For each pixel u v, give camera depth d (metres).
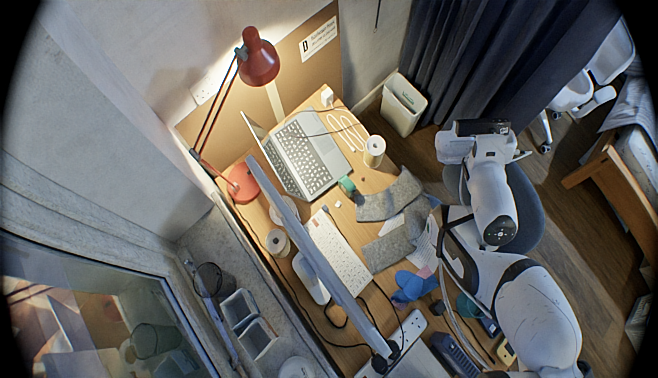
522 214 0.980
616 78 2.191
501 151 0.628
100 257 0.524
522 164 1.979
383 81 2.039
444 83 1.653
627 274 1.759
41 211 0.409
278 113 1.347
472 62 1.496
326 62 1.355
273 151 1.080
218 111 0.794
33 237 0.375
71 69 0.377
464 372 0.864
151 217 0.745
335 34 1.275
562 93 1.603
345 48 1.441
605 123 1.692
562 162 1.981
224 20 0.866
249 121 1.019
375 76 1.904
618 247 1.811
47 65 0.344
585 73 1.646
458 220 0.656
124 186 0.607
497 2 1.189
